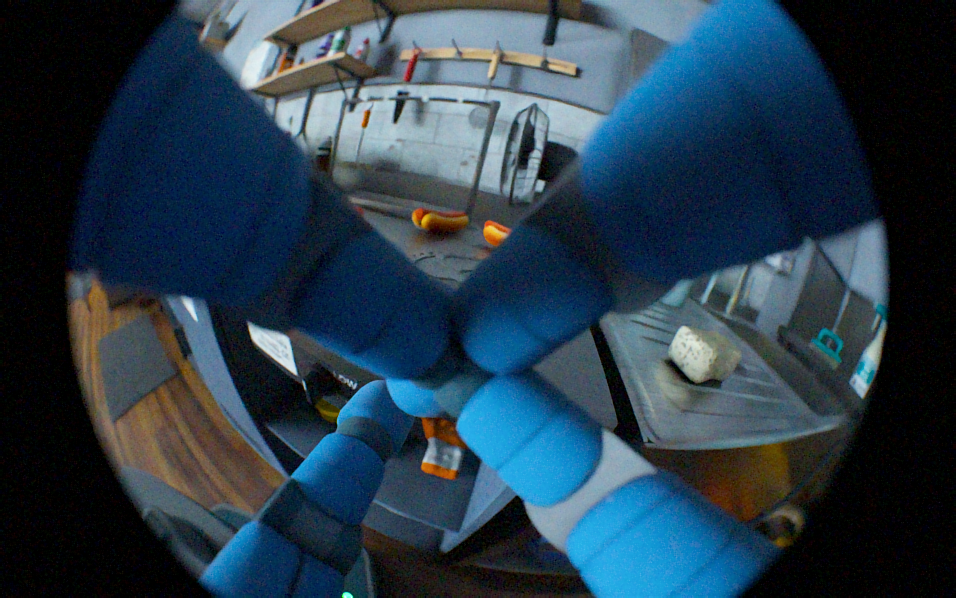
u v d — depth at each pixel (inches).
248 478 16.82
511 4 16.98
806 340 16.87
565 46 18.94
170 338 26.49
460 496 13.63
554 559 14.33
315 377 6.82
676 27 12.90
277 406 15.30
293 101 27.93
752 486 3.79
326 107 27.25
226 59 27.34
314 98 27.11
